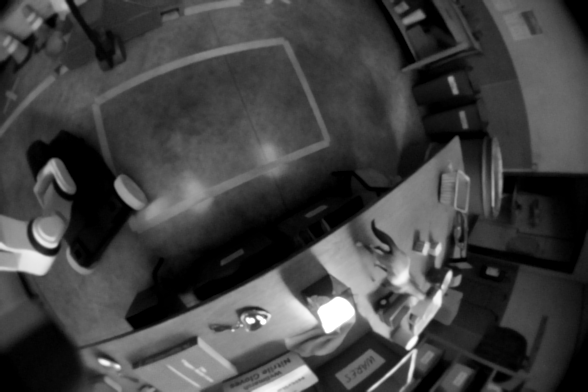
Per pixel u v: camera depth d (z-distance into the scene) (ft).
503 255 5.003
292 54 3.791
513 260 4.407
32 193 1.630
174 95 2.946
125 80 2.500
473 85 4.256
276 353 1.218
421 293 1.112
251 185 3.611
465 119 4.227
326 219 4.103
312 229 3.962
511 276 4.217
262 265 3.379
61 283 1.923
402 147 5.295
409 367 1.232
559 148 1.843
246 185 3.574
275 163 3.768
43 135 1.712
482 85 3.997
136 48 2.477
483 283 4.704
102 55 1.688
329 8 4.158
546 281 2.384
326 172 4.227
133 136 2.704
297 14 3.783
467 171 3.216
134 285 2.741
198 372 0.897
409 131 5.455
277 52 3.656
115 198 2.110
